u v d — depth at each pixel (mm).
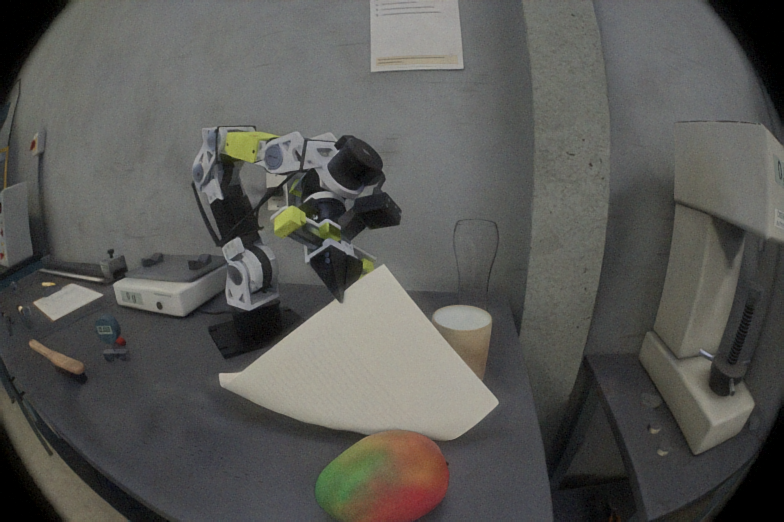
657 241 735
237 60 787
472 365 458
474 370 462
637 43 579
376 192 425
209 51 788
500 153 760
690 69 547
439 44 699
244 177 888
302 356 379
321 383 374
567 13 509
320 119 808
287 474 323
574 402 918
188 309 687
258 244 602
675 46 536
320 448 368
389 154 807
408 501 235
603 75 542
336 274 391
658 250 741
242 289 572
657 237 732
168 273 733
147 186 958
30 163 1108
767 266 627
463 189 802
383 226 435
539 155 627
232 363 537
